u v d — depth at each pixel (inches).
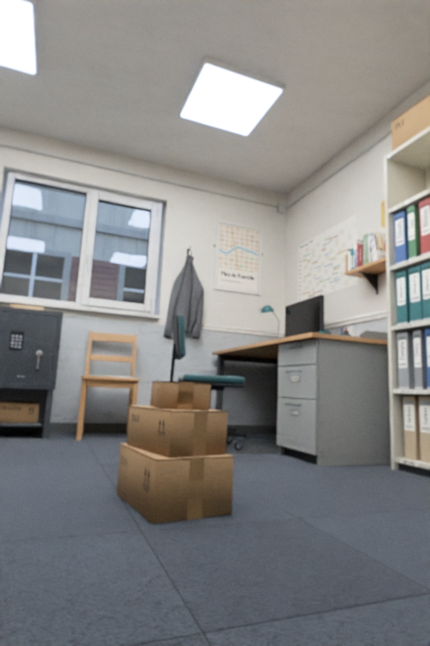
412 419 88.59
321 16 92.31
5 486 60.70
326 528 48.15
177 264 153.09
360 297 125.79
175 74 111.28
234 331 157.23
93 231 145.11
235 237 163.21
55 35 100.55
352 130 131.32
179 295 148.46
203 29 97.01
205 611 28.89
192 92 115.40
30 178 140.64
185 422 50.82
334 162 145.56
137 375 142.07
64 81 115.71
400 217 96.67
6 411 114.38
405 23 93.09
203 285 155.75
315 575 35.46
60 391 132.43
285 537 44.51
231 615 28.53
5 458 82.68
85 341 137.36
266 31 96.78
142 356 143.61
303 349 98.59
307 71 108.19
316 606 30.27
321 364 93.87
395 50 100.43
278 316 165.82
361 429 95.41
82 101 123.55
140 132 137.31
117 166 149.86
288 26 95.20
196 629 26.67
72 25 97.53
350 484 72.91
